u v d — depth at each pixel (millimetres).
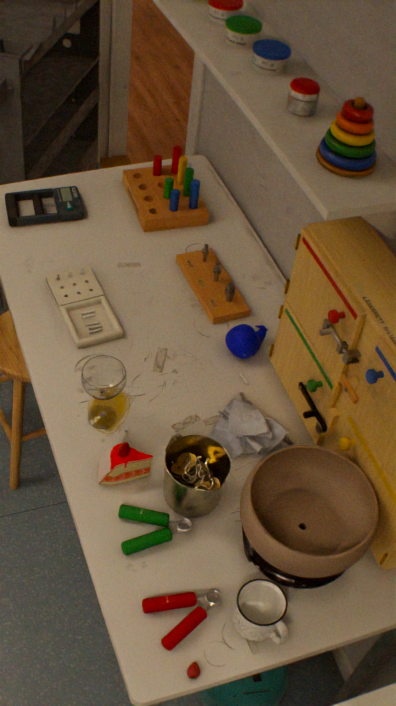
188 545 1576
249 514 1443
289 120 1555
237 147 2194
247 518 1447
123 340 1916
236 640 1452
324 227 1563
